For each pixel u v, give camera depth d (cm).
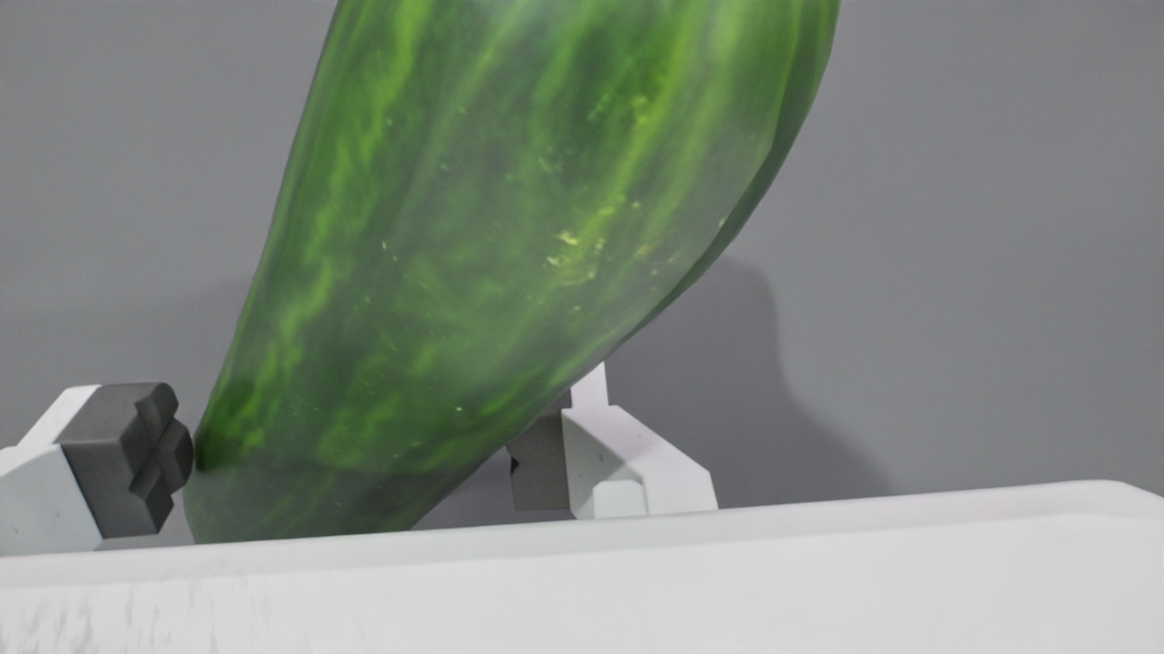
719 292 22.8
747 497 22.4
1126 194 23.4
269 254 8.7
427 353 7.7
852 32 23.4
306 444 10.1
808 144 23.2
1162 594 7.0
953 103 23.4
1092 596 7.1
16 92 22.4
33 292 22.1
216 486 12.8
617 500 9.6
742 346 22.7
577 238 5.7
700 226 5.8
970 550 7.6
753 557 7.7
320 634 7.3
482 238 6.1
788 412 22.6
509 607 7.4
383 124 6.0
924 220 23.1
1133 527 7.7
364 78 5.9
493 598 7.5
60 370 21.9
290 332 8.8
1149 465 22.9
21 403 21.8
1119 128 23.6
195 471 13.6
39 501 11.4
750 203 6.0
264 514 12.3
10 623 7.5
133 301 22.1
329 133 6.5
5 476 10.9
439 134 5.6
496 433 9.0
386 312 7.5
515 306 6.5
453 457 9.5
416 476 10.0
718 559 7.7
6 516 11.0
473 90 5.2
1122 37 23.7
